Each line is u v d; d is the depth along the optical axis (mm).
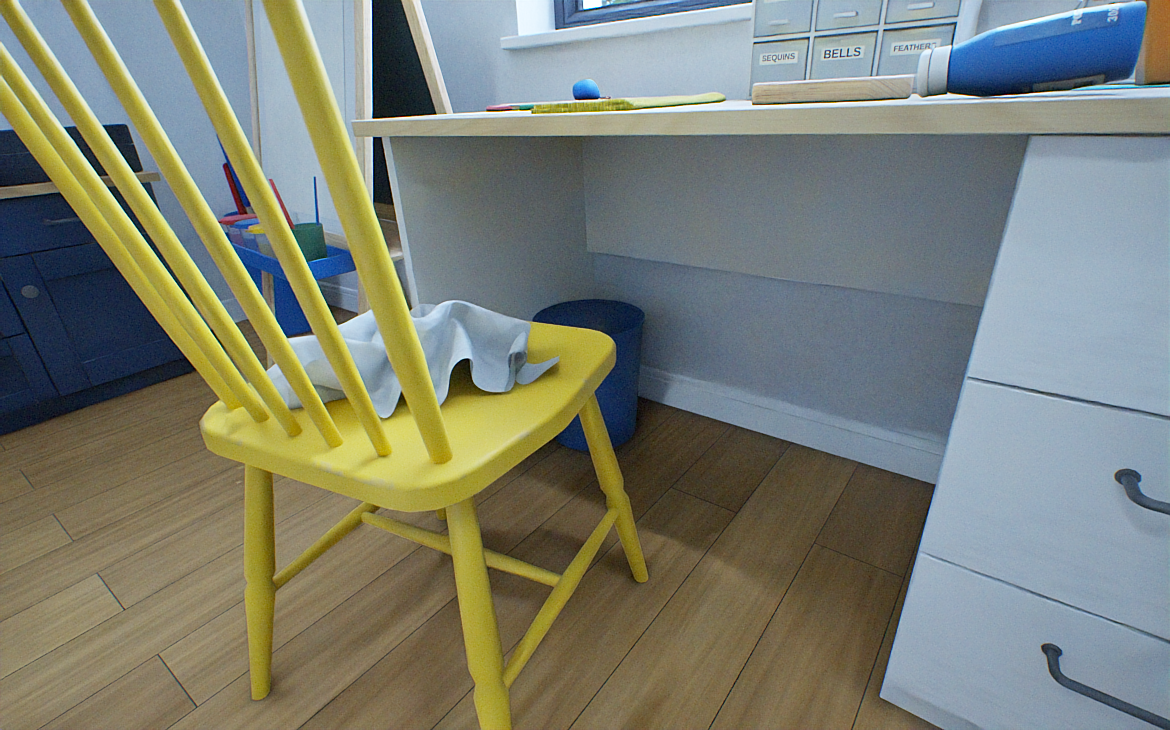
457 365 736
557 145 1300
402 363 455
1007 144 894
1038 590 584
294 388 520
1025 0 860
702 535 1089
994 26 892
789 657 847
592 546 821
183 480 1332
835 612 916
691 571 1008
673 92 1238
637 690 811
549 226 1341
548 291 1392
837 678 814
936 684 696
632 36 1248
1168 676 541
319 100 333
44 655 910
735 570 1006
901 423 1203
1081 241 464
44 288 1548
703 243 1270
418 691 825
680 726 762
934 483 1194
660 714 778
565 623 920
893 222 1029
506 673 645
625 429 1369
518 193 1238
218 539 1141
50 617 980
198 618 963
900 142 978
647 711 783
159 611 981
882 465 1248
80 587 1040
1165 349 458
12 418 1576
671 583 985
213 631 937
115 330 1699
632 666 845
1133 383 478
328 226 1326
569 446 1376
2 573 1082
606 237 1423
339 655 885
